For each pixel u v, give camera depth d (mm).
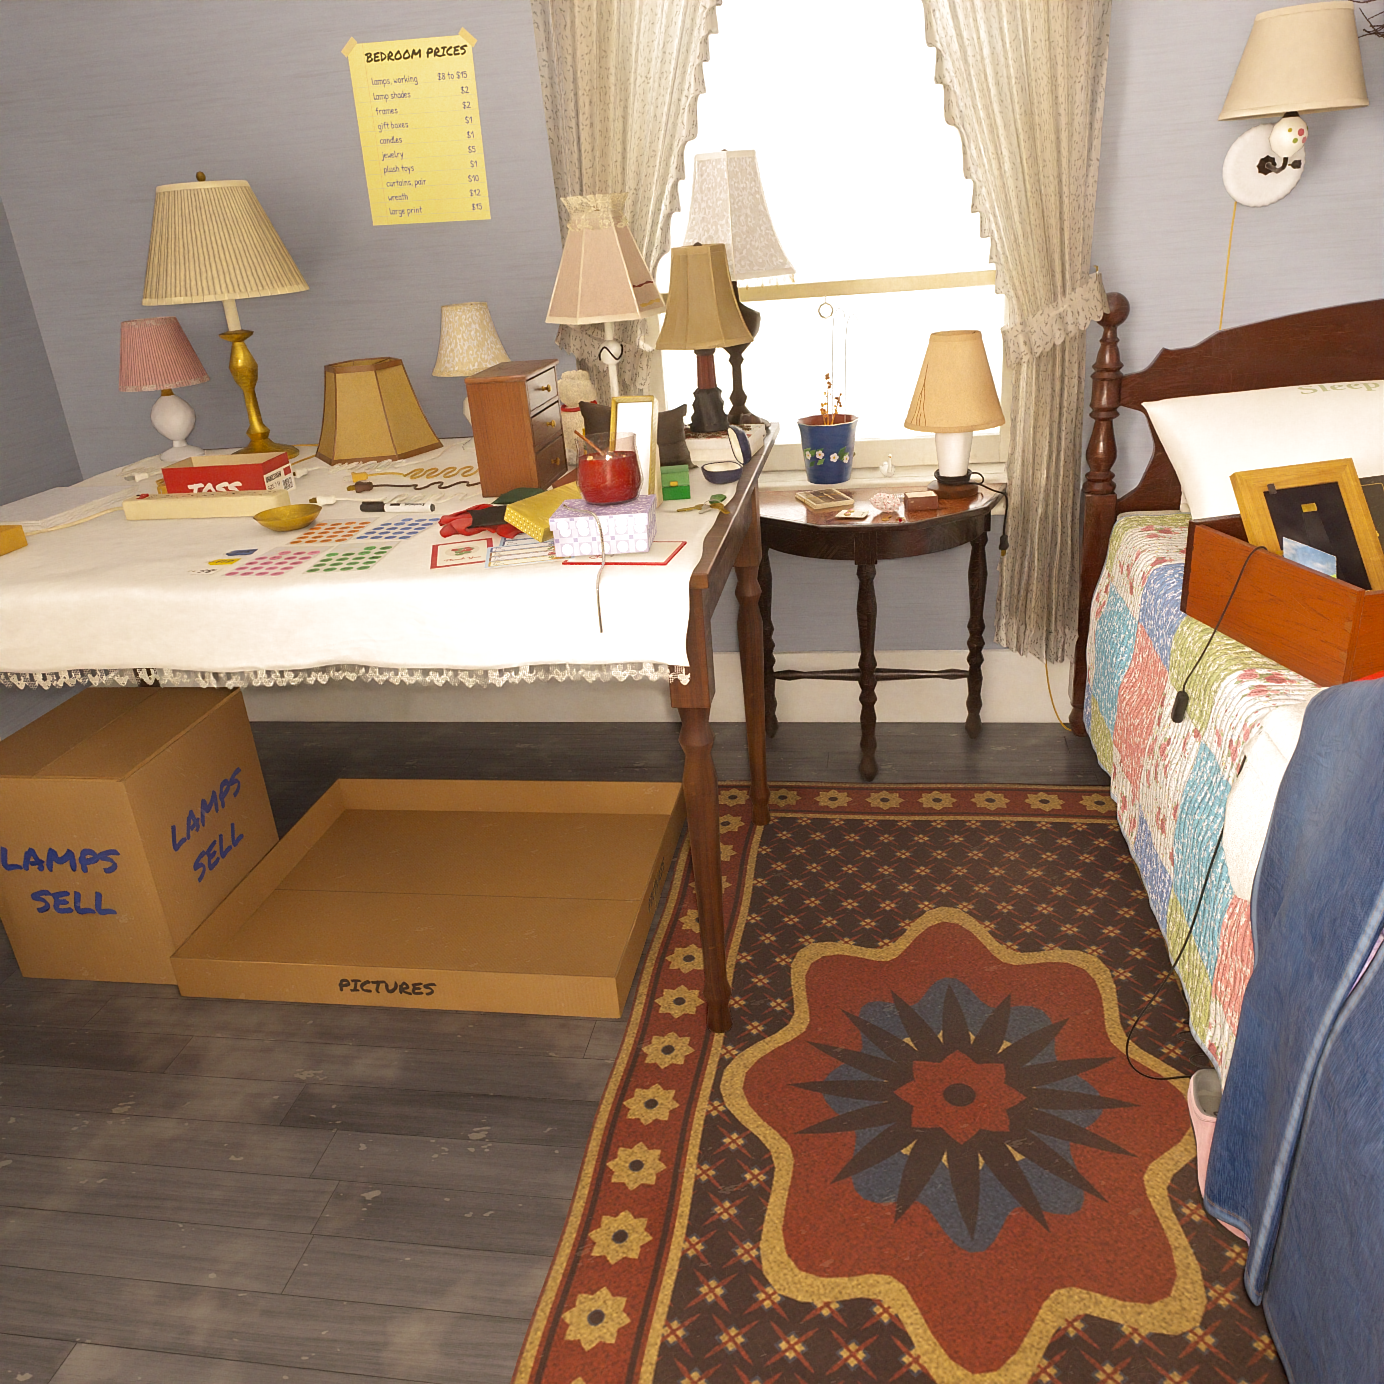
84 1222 1546
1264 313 2315
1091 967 1867
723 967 1748
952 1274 1360
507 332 2589
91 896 1975
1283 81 1957
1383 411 2004
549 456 1991
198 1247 1493
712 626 2798
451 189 2481
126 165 2580
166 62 2474
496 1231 1480
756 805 2361
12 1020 1972
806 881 2168
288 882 2316
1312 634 1498
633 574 1477
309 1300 1405
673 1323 1329
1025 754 2595
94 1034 1919
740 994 1873
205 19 2425
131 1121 1720
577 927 2091
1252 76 1997
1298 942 1035
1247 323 2265
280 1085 1768
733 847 2303
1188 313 2338
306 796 2679
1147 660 1990
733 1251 1414
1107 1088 1618
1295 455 1978
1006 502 2400
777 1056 1731
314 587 1548
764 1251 1411
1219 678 1596
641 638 1493
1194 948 1587
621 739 2836
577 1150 1597
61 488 2248
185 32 2443
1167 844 1737
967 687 2734
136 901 1962
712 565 1498
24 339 2728
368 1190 1560
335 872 2339
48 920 2016
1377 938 919
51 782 1886
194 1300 1418
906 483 2531
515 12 2321
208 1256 1478
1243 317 2324
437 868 2322
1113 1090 1613
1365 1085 890
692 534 1633
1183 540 2142
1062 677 2684
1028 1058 1685
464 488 2040
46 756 1958
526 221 2483
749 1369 1269
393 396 2348
